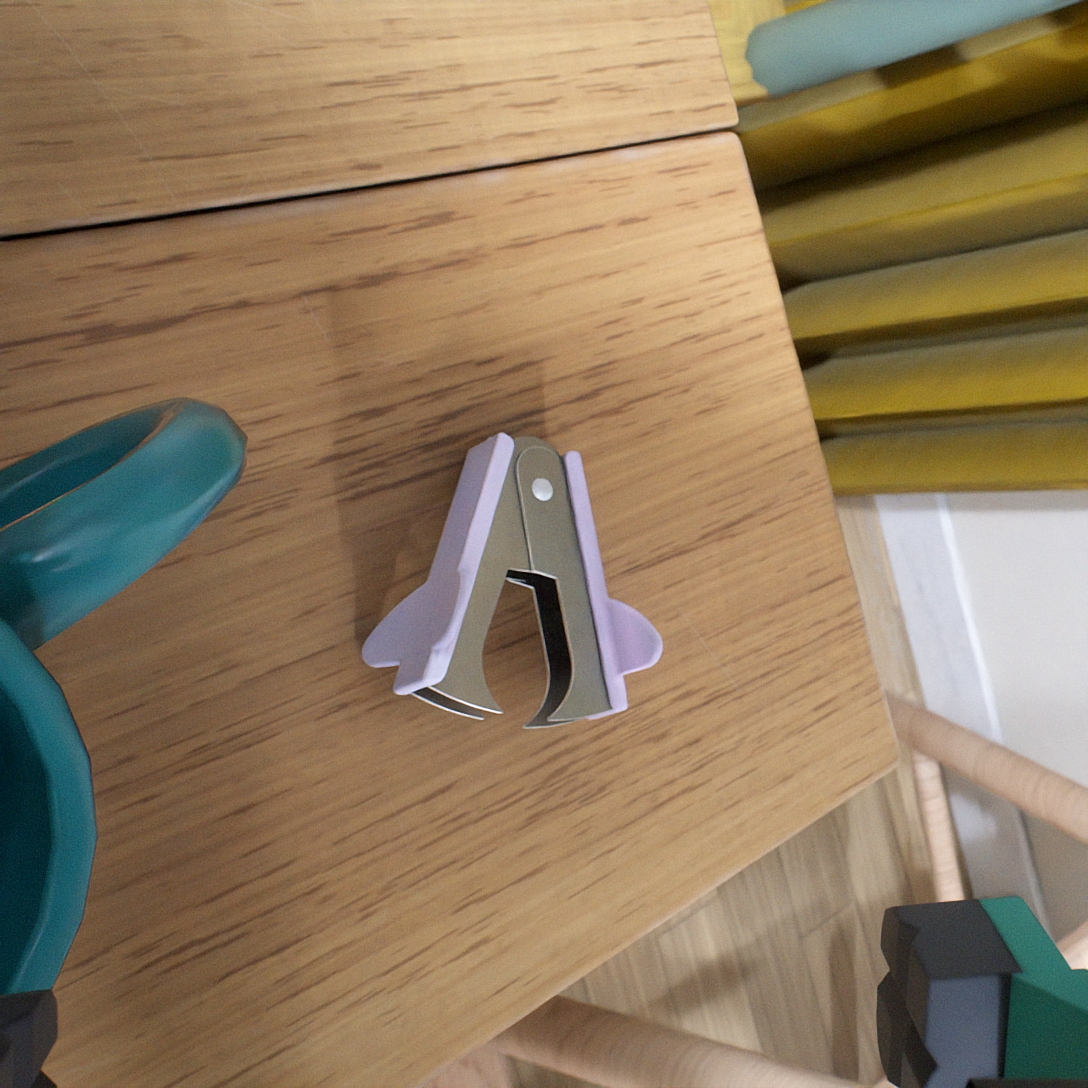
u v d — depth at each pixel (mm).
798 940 1328
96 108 250
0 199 240
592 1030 726
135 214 253
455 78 294
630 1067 707
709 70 338
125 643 250
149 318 254
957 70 925
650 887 322
